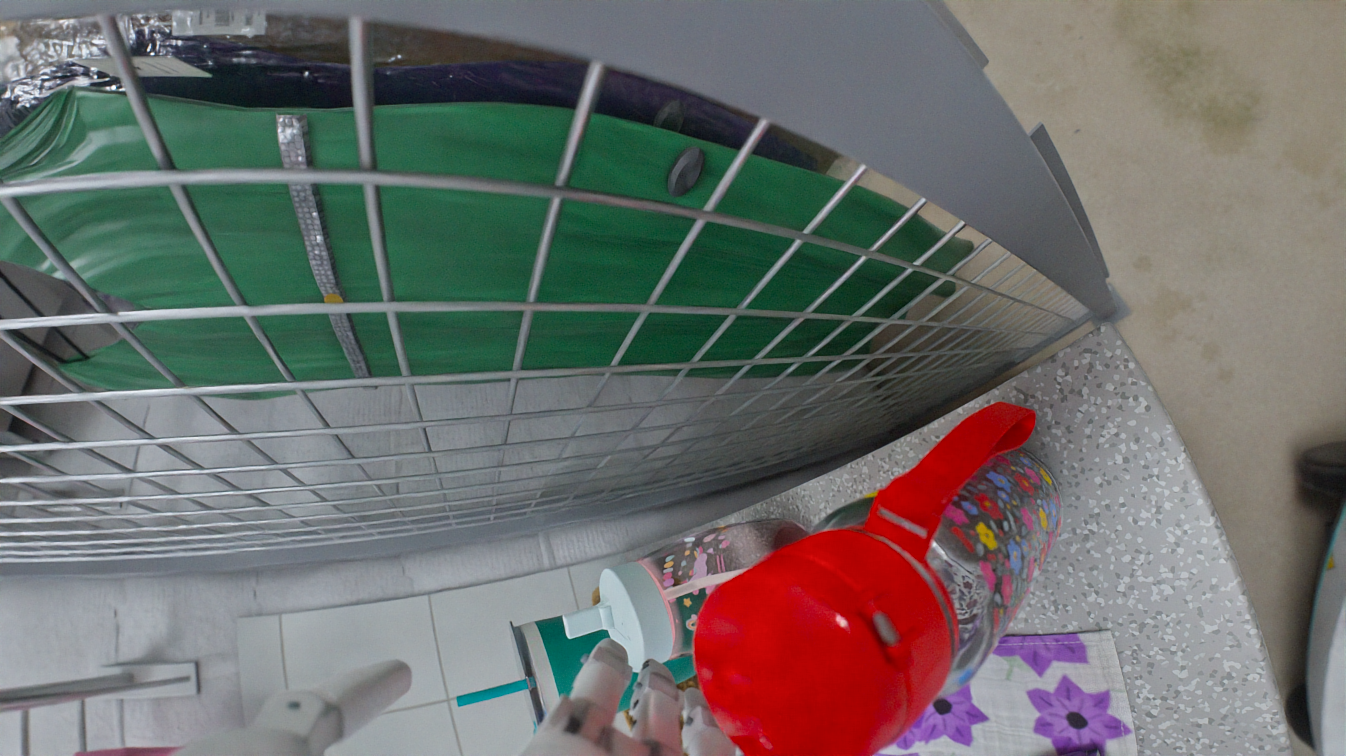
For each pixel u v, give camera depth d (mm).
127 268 179
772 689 73
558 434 653
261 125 170
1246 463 368
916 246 522
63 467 256
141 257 180
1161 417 98
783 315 199
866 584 75
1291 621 253
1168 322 495
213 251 73
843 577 78
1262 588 310
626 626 198
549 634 244
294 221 230
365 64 57
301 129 182
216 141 160
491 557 509
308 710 51
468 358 449
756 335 639
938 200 118
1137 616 97
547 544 551
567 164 95
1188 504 87
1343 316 225
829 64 67
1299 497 281
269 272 249
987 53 722
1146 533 100
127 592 253
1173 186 453
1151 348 526
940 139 92
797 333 685
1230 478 390
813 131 82
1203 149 391
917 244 518
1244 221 353
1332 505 230
